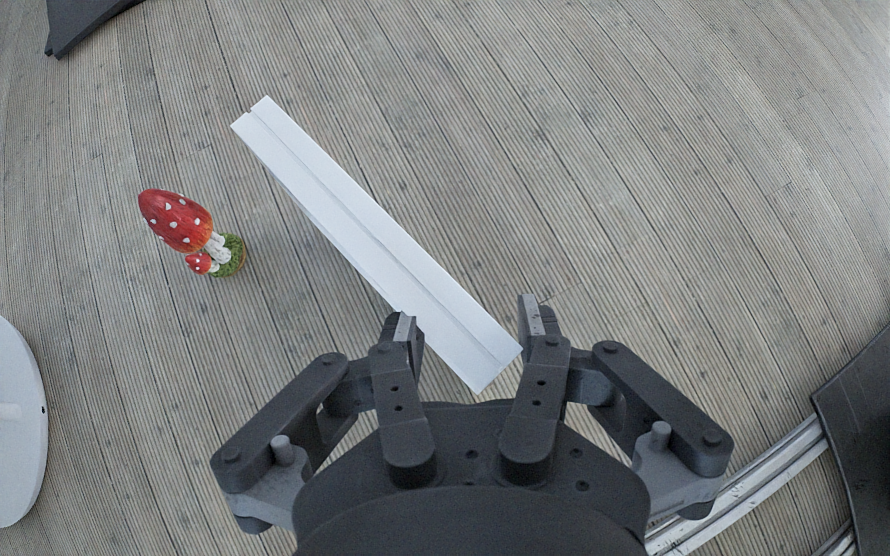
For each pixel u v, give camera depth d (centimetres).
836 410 24.9
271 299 30.8
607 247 30.8
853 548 22.8
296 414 12.9
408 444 10.5
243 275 31.3
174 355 30.1
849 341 28.4
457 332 18.0
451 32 35.6
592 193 31.8
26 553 26.4
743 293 29.7
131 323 30.8
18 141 35.7
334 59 35.4
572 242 31.0
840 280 29.5
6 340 29.2
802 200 31.1
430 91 34.2
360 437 28.4
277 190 32.7
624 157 32.4
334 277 31.0
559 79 34.1
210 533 27.2
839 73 34.1
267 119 20.7
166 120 34.8
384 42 35.6
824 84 33.8
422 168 32.7
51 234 32.9
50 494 27.8
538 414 11.6
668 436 11.3
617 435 14.1
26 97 37.1
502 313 30.0
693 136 32.6
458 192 32.1
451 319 18.3
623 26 35.3
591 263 30.6
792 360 28.4
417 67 34.8
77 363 30.2
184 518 27.4
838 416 24.8
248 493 11.1
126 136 34.7
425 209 31.9
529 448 10.2
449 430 12.1
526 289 30.3
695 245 30.6
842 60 34.5
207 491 27.8
